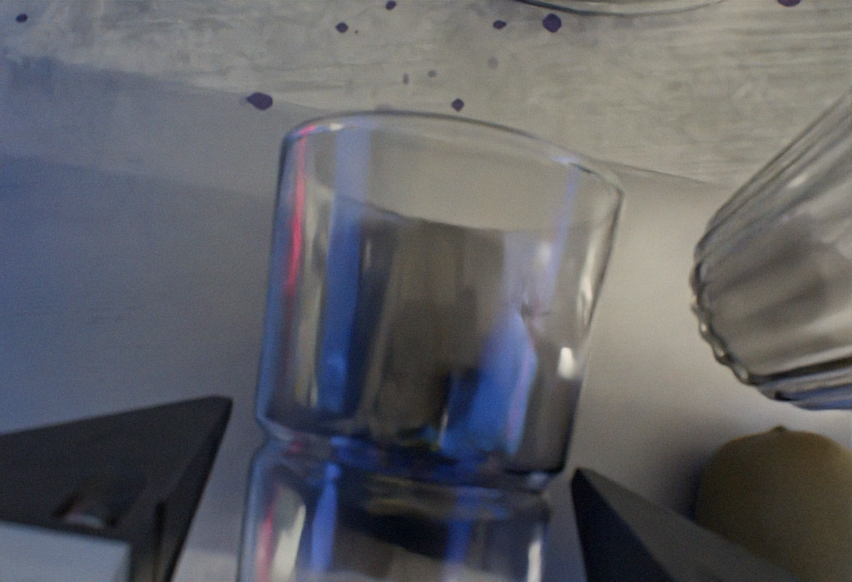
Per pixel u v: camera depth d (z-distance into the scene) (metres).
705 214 0.202
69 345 0.196
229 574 0.182
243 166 0.208
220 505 0.186
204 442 0.114
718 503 0.157
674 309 0.196
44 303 0.199
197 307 0.198
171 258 0.202
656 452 0.188
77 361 0.195
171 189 0.206
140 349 0.196
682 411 0.190
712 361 0.193
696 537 0.123
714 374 0.192
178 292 0.199
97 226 0.204
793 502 0.142
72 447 0.100
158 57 0.216
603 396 0.191
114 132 0.211
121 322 0.198
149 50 0.217
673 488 0.186
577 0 0.216
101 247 0.203
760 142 0.207
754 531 0.146
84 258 0.202
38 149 0.210
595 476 0.145
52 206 0.206
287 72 0.214
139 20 0.219
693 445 0.188
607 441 0.189
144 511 0.086
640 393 0.191
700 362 0.193
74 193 0.207
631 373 0.193
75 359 0.196
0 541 0.072
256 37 0.217
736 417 0.189
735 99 0.210
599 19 0.217
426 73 0.214
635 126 0.209
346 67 0.214
